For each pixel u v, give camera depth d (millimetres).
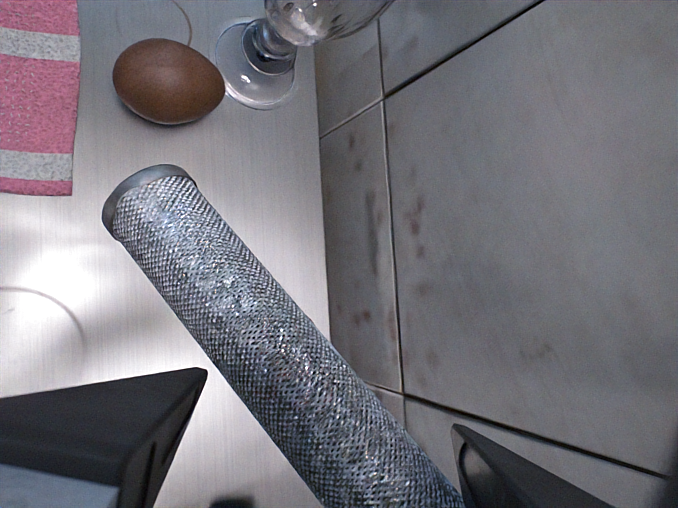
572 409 250
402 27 372
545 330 263
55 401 82
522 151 275
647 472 220
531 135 269
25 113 315
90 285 329
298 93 426
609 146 230
